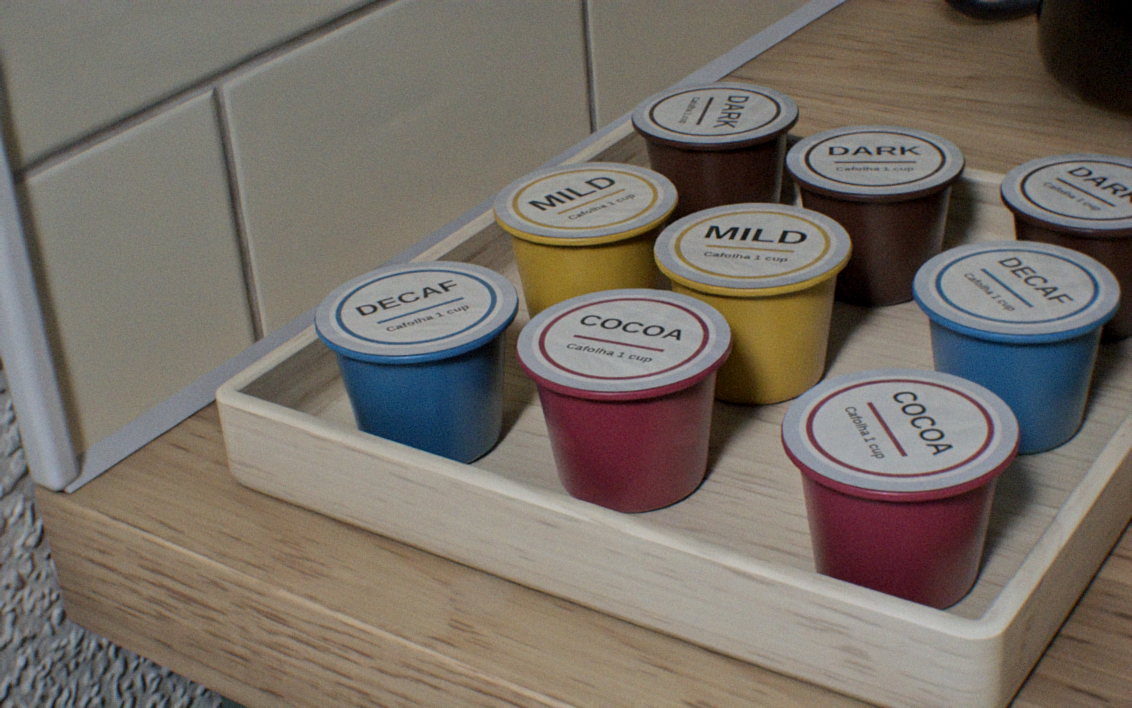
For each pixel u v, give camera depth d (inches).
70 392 16.09
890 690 12.61
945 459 12.75
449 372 14.98
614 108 22.40
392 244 19.43
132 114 15.95
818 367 16.23
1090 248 16.04
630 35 22.33
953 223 18.90
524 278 17.20
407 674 14.11
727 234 16.23
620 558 13.59
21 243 15.06
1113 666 12.99
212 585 15.22
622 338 14.68
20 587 16.55
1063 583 13.08
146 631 16.24
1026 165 17.12
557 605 14.21
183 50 16.28
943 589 13.17
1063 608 13.25
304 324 18.44
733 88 19.40
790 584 12.71
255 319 17.92
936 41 24.85
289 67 17.49
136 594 16.05
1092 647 13.20
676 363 14.25
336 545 15.16
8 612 16.48
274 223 17.83
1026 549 13.96
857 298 17.60
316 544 15.20
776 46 25.07
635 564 13.52
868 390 13.67
